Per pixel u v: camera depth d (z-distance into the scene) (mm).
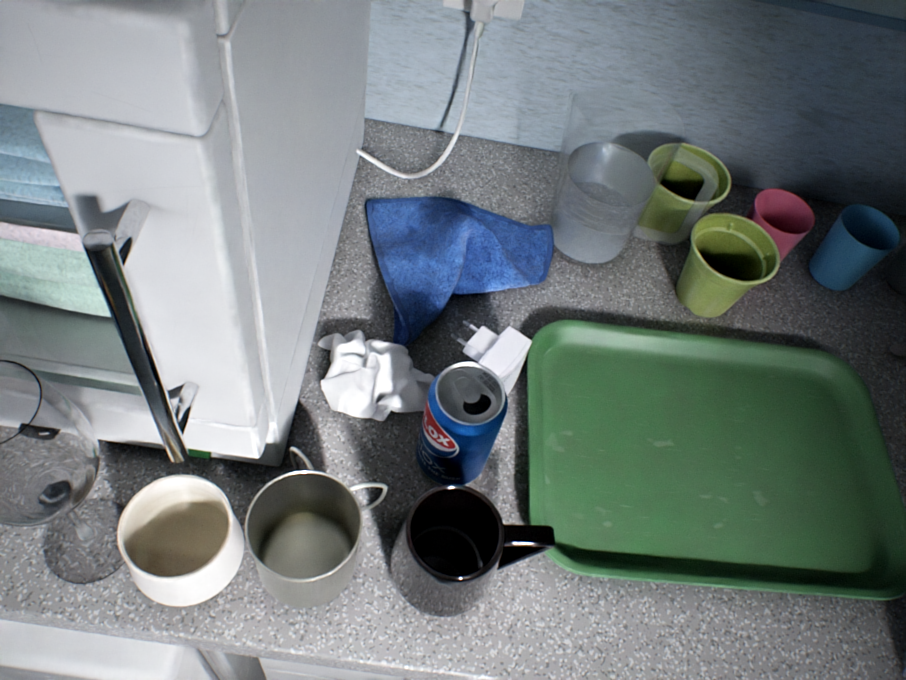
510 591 620
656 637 615
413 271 765
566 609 618
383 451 675
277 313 507
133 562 556
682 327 805
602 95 868
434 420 582
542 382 735
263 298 452
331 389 682
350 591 602
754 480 707
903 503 694
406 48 843
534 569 633
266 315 470
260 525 580
